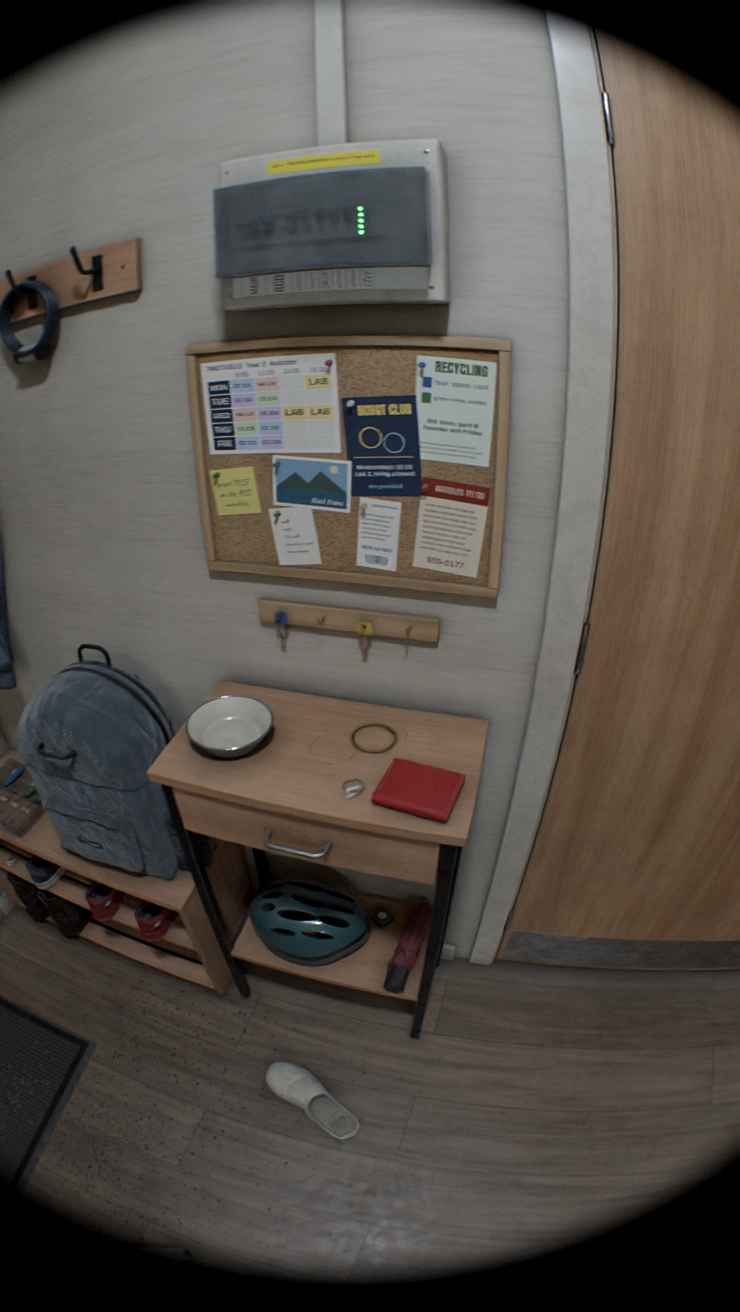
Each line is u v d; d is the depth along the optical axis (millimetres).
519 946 1333
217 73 553
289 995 1330
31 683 1335
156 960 1371
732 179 466
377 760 910
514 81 483
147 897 1103
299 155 574
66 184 698
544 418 737
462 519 833
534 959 1351
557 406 724
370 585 941
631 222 560
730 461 681
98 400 903
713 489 709
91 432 938
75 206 720
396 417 785
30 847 1192
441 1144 933
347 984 1116
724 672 835
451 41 463
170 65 549
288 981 1369
